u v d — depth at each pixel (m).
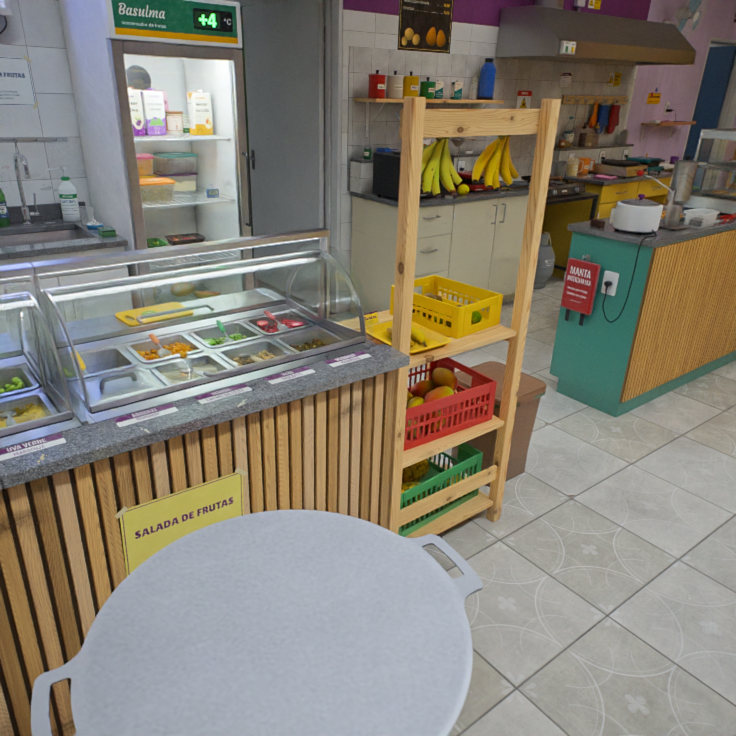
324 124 4.502
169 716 0.830
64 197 3.241
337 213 4.471
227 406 1.441
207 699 0.862
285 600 1.035
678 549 2.420
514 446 2.724
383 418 1.843
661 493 2.752
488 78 4.690
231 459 1.538
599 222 3.216
